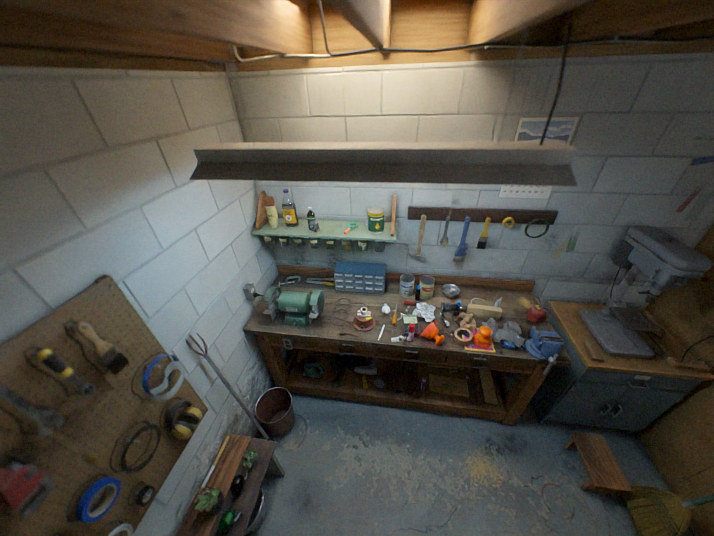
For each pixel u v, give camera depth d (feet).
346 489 5.604
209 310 4.645
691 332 5.191
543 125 4.449
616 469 5.257
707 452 4.792
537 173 2.495
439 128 4.717
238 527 4.176
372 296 6.353
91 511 2.851
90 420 2.798
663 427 5.606
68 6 1.261
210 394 4.797
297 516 5.273
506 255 5.961
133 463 3.306
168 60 3.556
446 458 6.007
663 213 4.960
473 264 6.225
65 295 2.595
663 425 5.609
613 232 5.306
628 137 4.373
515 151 2.510
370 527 5.110
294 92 4.733
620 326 5.549
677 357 4.834
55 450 2.510
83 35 2.390
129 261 3.204
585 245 5.550
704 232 5.041
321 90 4.652
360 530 5.080
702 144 4.272
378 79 4.436
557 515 5.157
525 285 6.248
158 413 3.631
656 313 5.924
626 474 5.645
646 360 5.000
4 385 2.150
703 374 4.728
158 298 3.626
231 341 5.333
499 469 5.803
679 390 5.035
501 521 5.117
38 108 2.316
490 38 2.899
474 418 6.694
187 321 4.165
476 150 2.556
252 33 2.755
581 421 6.098
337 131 4.999
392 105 4.621
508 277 6.284
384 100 4.596
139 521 3.428
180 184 3.875
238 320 5.531
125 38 2.749
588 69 3.964
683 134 4.236
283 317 5.873
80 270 2.708
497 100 4.357
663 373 4.786
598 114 4.259
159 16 1.726
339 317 5.822
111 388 2.995
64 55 2.471
